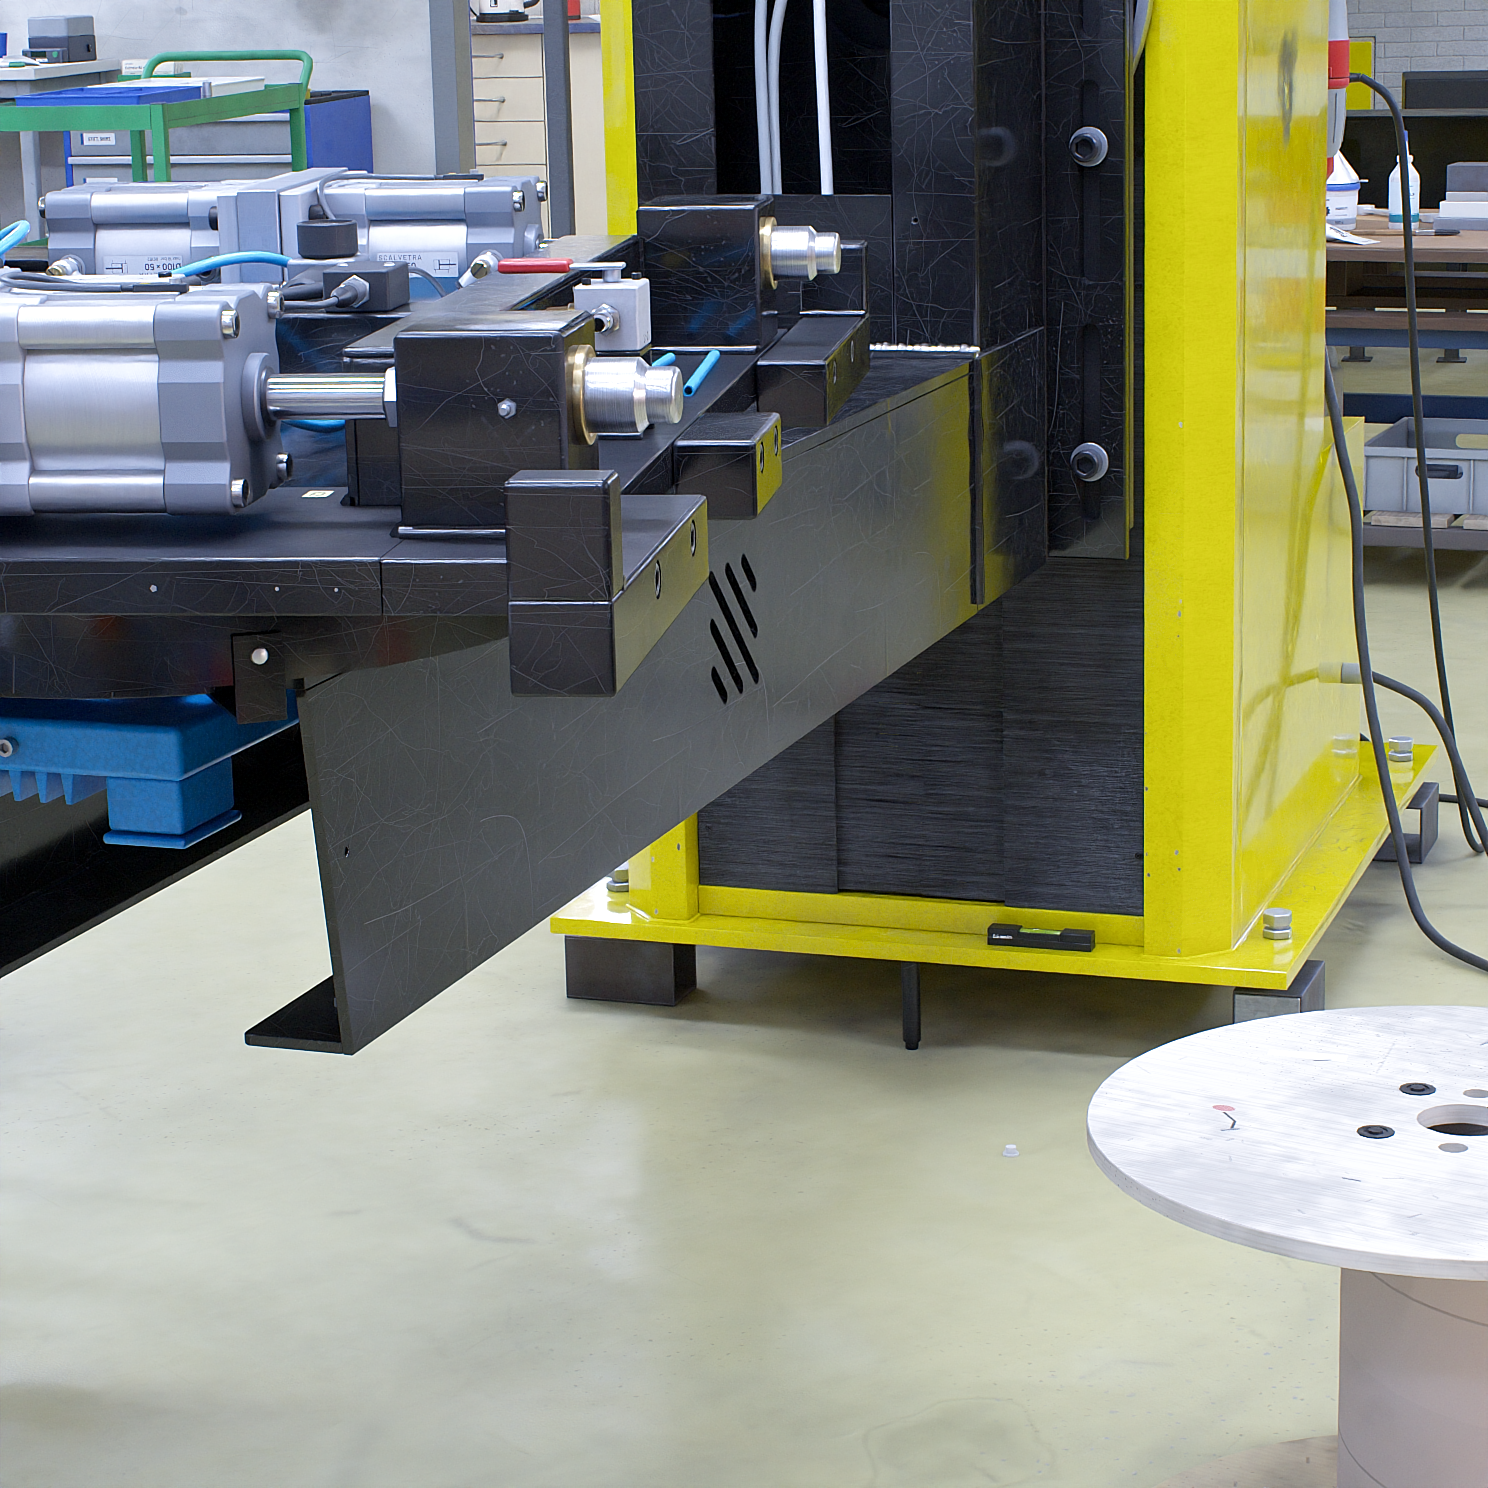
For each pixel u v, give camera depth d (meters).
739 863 4.116
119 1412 3.116
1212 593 3.842
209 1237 3.525
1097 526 3.768
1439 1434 2.588
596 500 1.662
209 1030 4.181
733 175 3.815
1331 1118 2.632
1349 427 4.511
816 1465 2.976
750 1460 2.989
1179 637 3.839
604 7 3.933
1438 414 7.143
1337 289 6.774
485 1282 3.392
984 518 3.513
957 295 3.493
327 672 2.098
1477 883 4.664
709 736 2.783
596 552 1.668
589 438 1.867
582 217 11.954
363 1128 3.830
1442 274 7.104
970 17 3.426
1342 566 4.499
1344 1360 2.652
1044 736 3.957
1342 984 4.248
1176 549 3.818
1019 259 3.633
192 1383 3.174
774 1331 3.258
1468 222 6.669
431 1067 4.027
